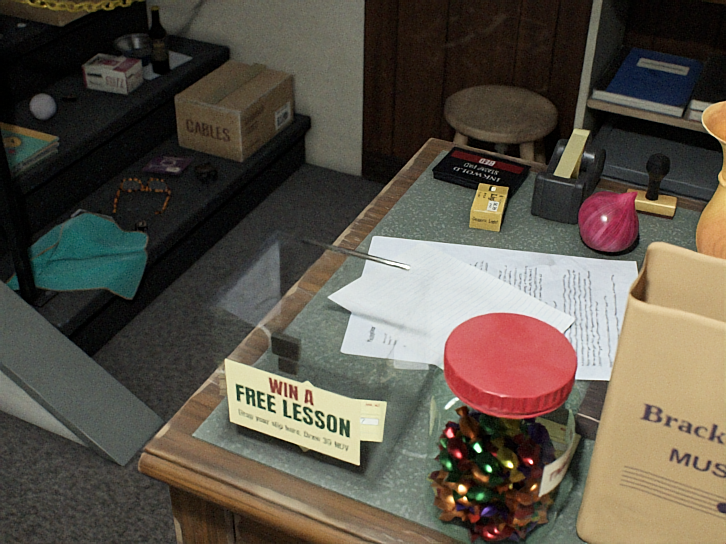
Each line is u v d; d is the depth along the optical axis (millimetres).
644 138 2327
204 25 3000
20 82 2638
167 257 2501
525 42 2561
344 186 2992
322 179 3025
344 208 2886
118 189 2612
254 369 763
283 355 728
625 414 658
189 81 2843
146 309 2465
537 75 2596
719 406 621
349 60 2834
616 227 1035
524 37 2555
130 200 2566
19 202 2348
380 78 2820
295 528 769
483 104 2469
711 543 688
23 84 2650
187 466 809
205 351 2335
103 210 2523
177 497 883
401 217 1131
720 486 657
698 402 627
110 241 2371
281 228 2789
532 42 2552
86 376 2101
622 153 2261
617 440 673
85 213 2387
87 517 1908
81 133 2502
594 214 1041
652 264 673
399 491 787
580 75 2541
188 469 810
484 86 2553
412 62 2745
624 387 646
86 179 2564
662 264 671
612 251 1059
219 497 793
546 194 1114
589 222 1045
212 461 812
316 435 775
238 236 2751
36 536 1865
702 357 609
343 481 794
